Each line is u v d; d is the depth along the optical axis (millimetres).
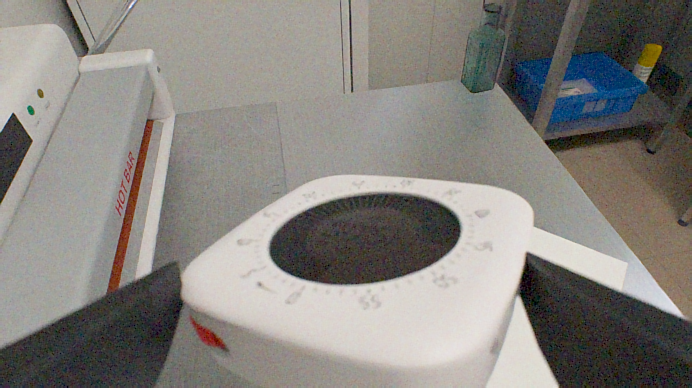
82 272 275
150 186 434
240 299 95
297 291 95
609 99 1704
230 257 112
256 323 90
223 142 489
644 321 69
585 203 505
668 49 2004
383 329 81
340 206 135
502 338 98
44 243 292
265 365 96
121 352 80
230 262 109
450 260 98
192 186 441
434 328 79
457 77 1950
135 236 386
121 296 84
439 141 592
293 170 559
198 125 513
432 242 109
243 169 457
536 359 362
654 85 2108
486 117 627
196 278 105
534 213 497
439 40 1810
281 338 86
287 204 138
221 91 1091
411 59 1847
